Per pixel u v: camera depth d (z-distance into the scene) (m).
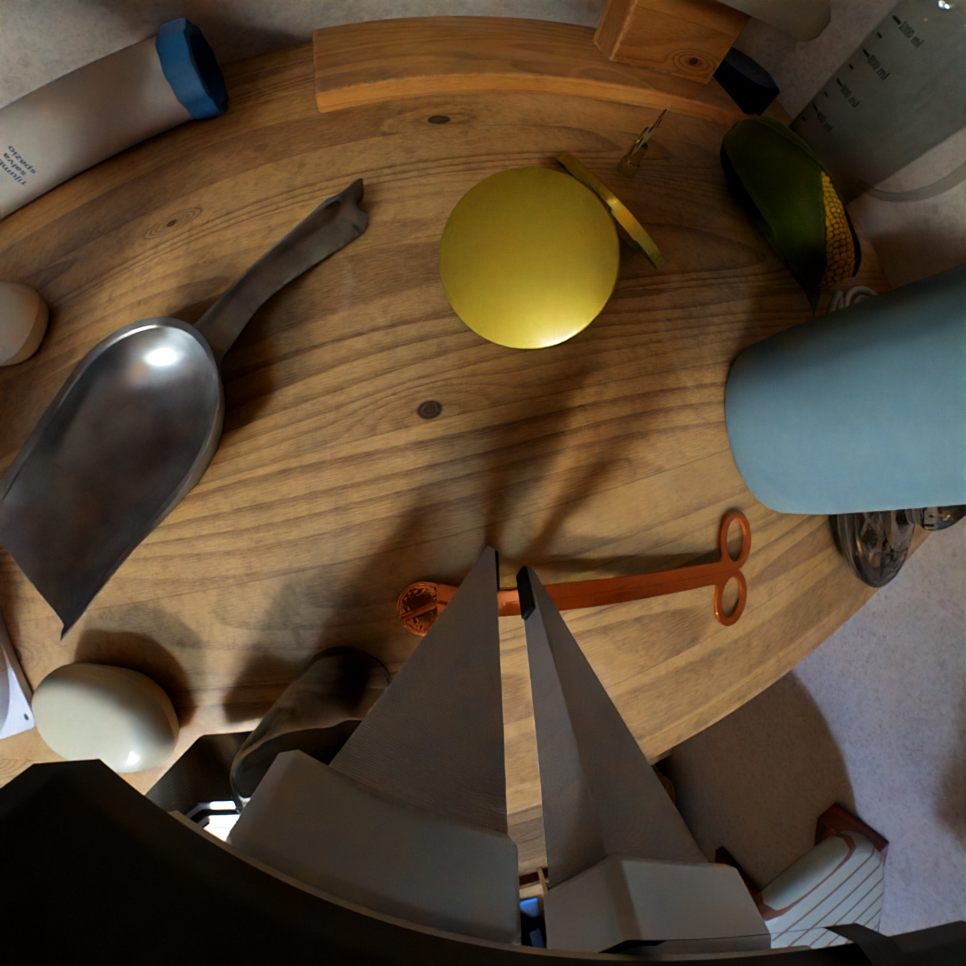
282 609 0.125
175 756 0.108
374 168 0.148
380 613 0.130
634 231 0.107
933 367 0.057
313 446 0.133
